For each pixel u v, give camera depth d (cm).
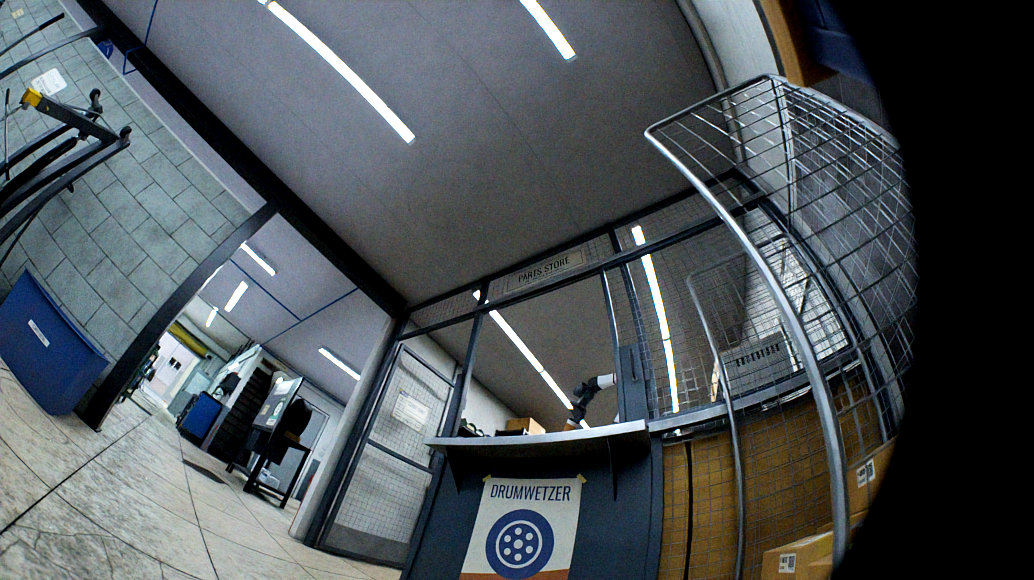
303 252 318.2
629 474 83.1
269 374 768.2
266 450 311.2
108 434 114.0
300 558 126.1
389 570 178.1
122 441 125.7
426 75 158.2
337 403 643.4
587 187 174.5
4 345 49.1
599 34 105.6
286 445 397.4
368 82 170.9
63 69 97.5
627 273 147.2
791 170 54.3
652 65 103.5
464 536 111.6
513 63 137.1
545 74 135.1
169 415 652.9
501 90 151.4
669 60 95.9
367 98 170.3
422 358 333.3
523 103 152.5
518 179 189.7
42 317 69.2
